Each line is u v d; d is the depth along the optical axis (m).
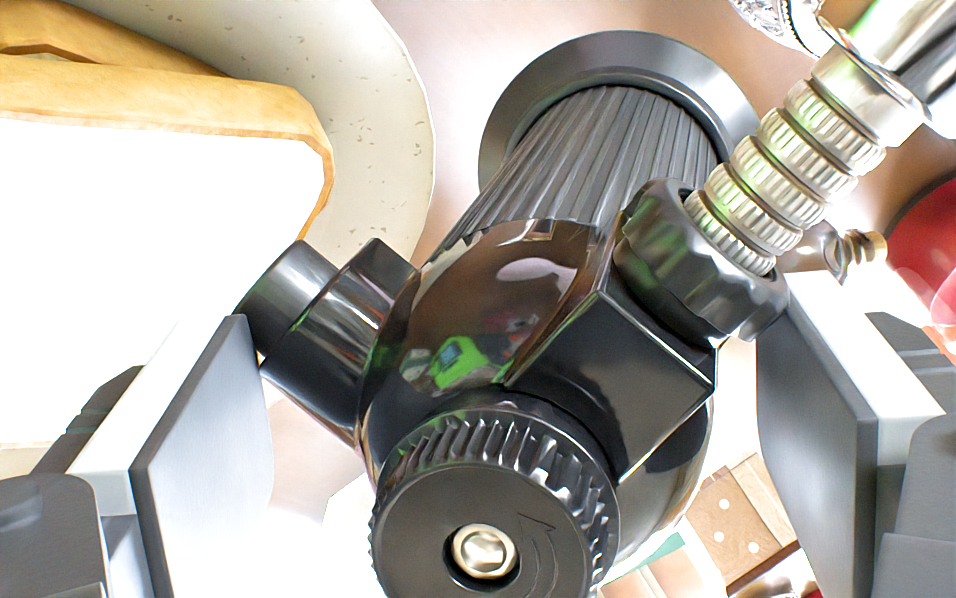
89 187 0.265
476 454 0.098
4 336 0.289
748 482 1.843
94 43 0.266
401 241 0.360
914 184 0.506
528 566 0.099
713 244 0.103
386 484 0.100
